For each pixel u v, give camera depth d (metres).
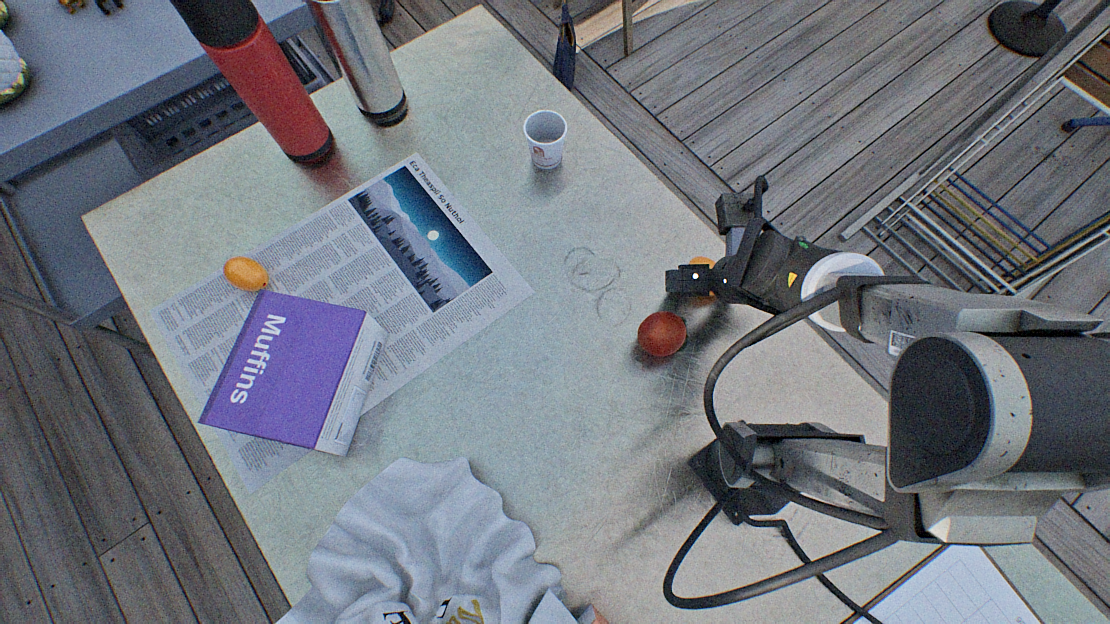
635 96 1.912
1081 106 1.920
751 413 0.627
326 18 0.619
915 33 2.044
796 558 0.570
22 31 0.849
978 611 0.550
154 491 1.397
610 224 0.720
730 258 0.542
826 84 1.958
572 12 2.062
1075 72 1.225
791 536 0.568
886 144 1.846
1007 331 0.228
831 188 1.776
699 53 1.992
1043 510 0.238
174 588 1.315
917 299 0.254
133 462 1.423
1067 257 1.394
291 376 0.549
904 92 1.934
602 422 0.621
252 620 1.291
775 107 1.901
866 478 0.297
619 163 0.757
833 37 2.038
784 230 1.714
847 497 0.317
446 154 0.759
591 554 0.569
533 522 0.580
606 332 0.662
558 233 0.714
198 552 1.345
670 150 1.825
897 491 0.241
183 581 1.320
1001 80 1.961
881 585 0.561
